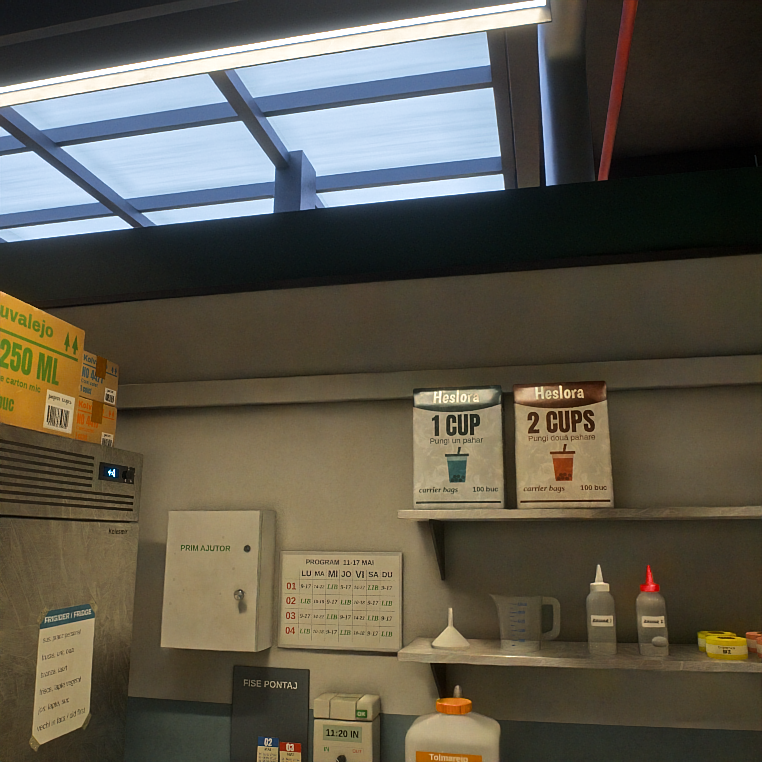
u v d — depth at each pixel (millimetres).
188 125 4582
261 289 2347
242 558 2035
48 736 1593
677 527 1916
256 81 4355
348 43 1422
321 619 2063
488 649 1780
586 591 1932
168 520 2112
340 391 2175
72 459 1743
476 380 2089
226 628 2000
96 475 1836
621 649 1768
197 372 2344
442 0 1319
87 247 2641
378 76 4307
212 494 2238
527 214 2282
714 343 1999
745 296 2008
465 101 4553
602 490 1742
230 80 3969
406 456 2126
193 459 2279
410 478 2109
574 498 1750
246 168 5399
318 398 2186
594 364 2022
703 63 3966
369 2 1355
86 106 4598
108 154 5189
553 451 1786
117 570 1899
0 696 1459
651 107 4391
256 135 4523
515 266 2170
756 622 1822
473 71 4170
